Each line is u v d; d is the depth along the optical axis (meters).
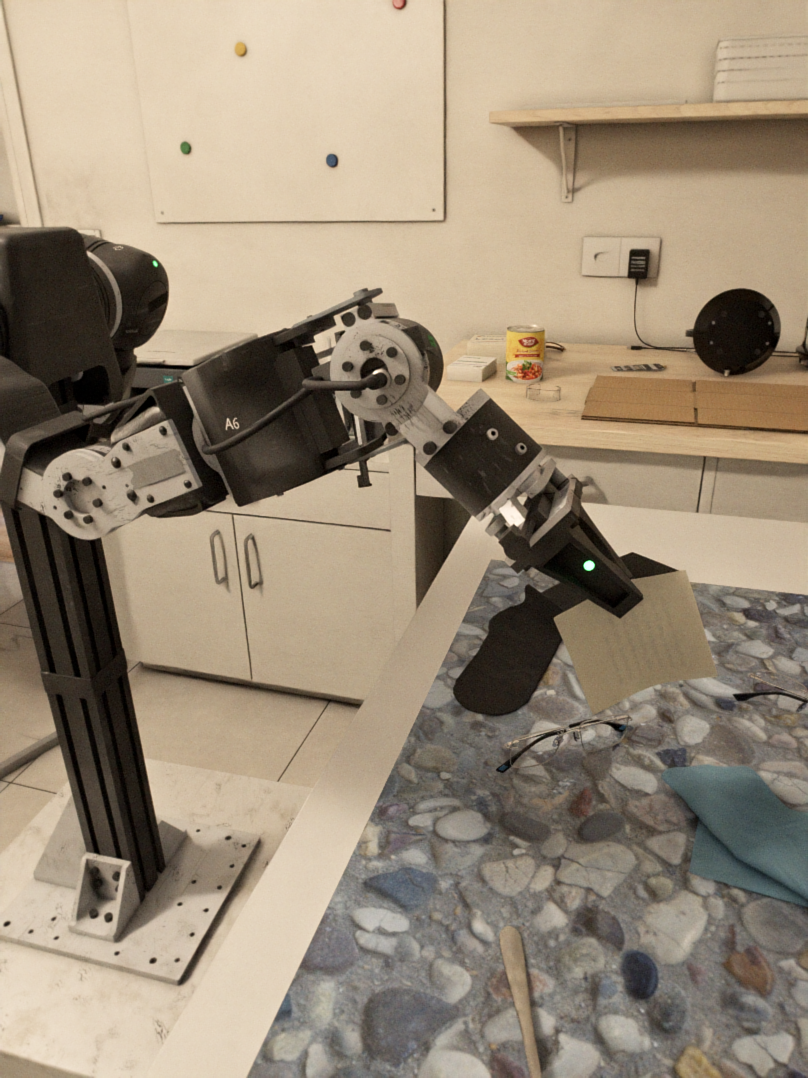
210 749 1.982
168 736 2.031
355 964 0.565
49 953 0.927
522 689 0.852
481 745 0.776
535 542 0.437
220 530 1.966
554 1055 0.503
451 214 1.960
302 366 0.476
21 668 2.324
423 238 2.003
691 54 1.685
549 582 1.073
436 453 0.455
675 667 0.494
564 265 1.930
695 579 1.072
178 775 1.200
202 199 2.118
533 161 1.859
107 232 2.251
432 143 1.896
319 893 0.622
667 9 1.666
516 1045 0.509
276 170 2.030
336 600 1.947
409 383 0.441
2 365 0.575
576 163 1.834
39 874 1.005
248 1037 0.518
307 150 1.988
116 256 0.812
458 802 0.707
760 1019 0.520
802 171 1.710
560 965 0.560
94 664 0.845
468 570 1.111
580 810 0.695
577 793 0.714
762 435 1.295
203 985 0.553
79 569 0.809
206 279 2.219
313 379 0.440
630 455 1.373
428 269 2.030
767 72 1.491
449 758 0.760
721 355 1.622
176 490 0.499
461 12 1.780
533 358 1.612
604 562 0.449
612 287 1.918
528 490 0.447
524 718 0.812
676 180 1.788
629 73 1.733
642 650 0.491
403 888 0.624
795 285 1.801
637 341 1.951
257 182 2.057
